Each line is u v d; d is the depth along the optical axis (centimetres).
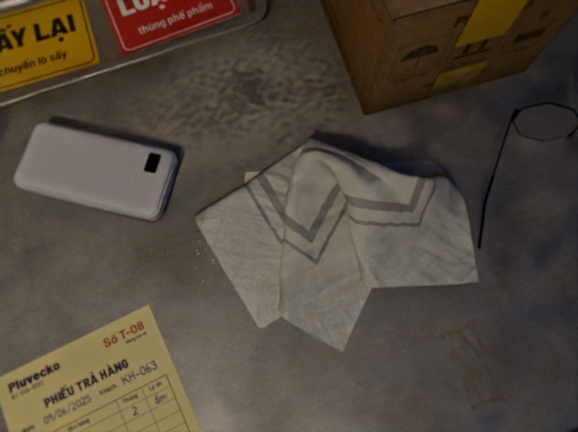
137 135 48.4
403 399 41.5
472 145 47.9
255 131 48.5
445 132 48.3
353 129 48.5
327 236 43.7
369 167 41.3
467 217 45.8
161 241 45.4
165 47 48.3
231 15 51.6
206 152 47.9
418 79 44.5
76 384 41.8
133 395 41.6
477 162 47.4
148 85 49.9
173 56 50.9
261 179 45.4
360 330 43.1
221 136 48.3
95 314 43.6
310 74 50.2
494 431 40.8
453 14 36.0
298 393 41.7
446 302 43.7
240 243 43.7
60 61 50.2
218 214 44.3
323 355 42.5
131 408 41.3
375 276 42.5
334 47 51.1
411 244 44.1
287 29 51.7
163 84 50.0
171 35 51.0
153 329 43.1
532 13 39.2
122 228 45.8
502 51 44.0
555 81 49.9
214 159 47.7
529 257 44.8
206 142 48.2
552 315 43.4
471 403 41.4
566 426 40.8
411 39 37.6
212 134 48.4
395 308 43.6
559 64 50.4
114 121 48.8
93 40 50.9
